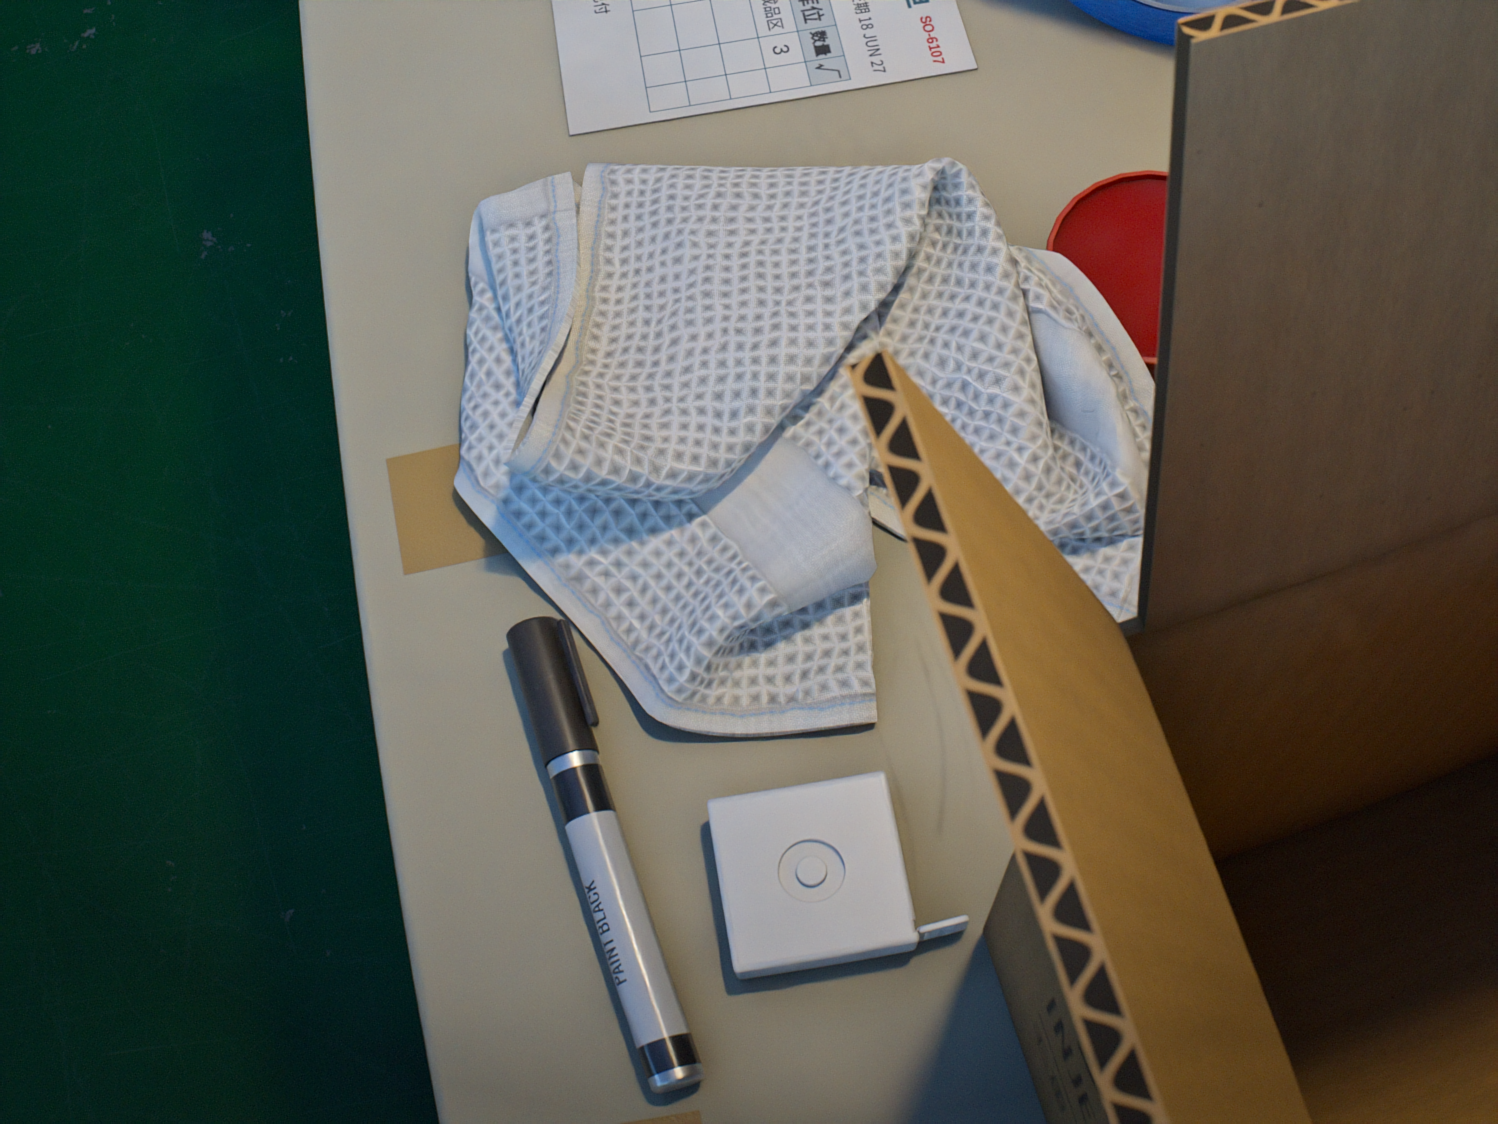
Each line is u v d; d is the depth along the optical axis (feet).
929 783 1.555
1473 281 0.761
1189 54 0.640
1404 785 1.468
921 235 1.850
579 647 1.657
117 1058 3.628
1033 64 2.102
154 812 4.056
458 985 1.440
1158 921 0.527
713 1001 1.427
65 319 5.026
